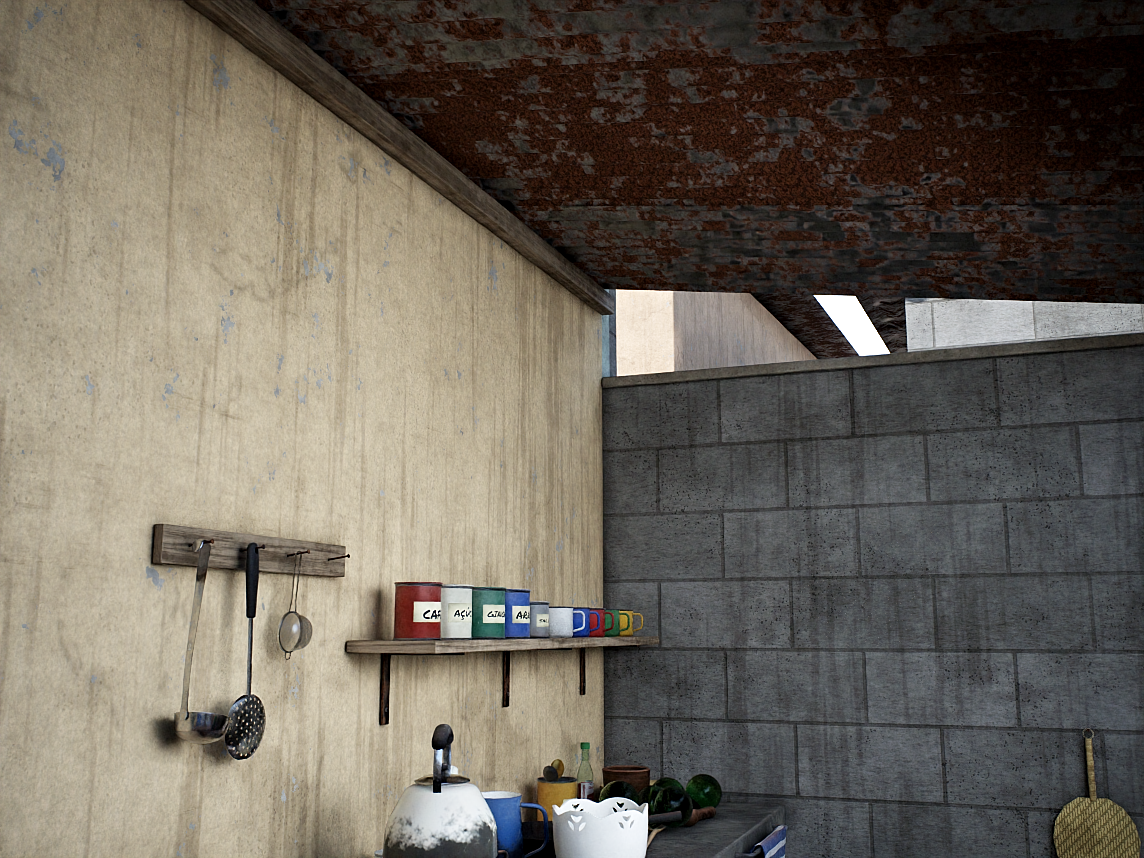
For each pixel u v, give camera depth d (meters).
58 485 1.569
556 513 3.284
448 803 1.916
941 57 1.936
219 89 1.957
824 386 3.466
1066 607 3.124
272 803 1.967
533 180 2.804
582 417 3.538
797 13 1.821
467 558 2.730
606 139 2.487
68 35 1.640
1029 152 2.247
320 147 2.243
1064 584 3.135
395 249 2.498
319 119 2.246
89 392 1.634
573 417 3.464
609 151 2.560
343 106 2.260
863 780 3.238
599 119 2.353
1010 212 2.599
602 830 2.150
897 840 3.180
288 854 2.000
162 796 1.719
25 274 1.540
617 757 3.506
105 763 1.617
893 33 1.840
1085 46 1.809
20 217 1.538
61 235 1.604
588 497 3.542
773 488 3.471
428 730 2.497
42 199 1.576
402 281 2.519
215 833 1.825
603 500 3.663
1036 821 3.063
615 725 3.525
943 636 3.225
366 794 2.247
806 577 3.390
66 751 1.552
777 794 3.317
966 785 3.140
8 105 1.531
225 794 1.853
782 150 2.420
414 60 2.173
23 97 1.556
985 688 3.163
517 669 2.959
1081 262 2.885
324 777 2.117
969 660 3.190
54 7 1.619
